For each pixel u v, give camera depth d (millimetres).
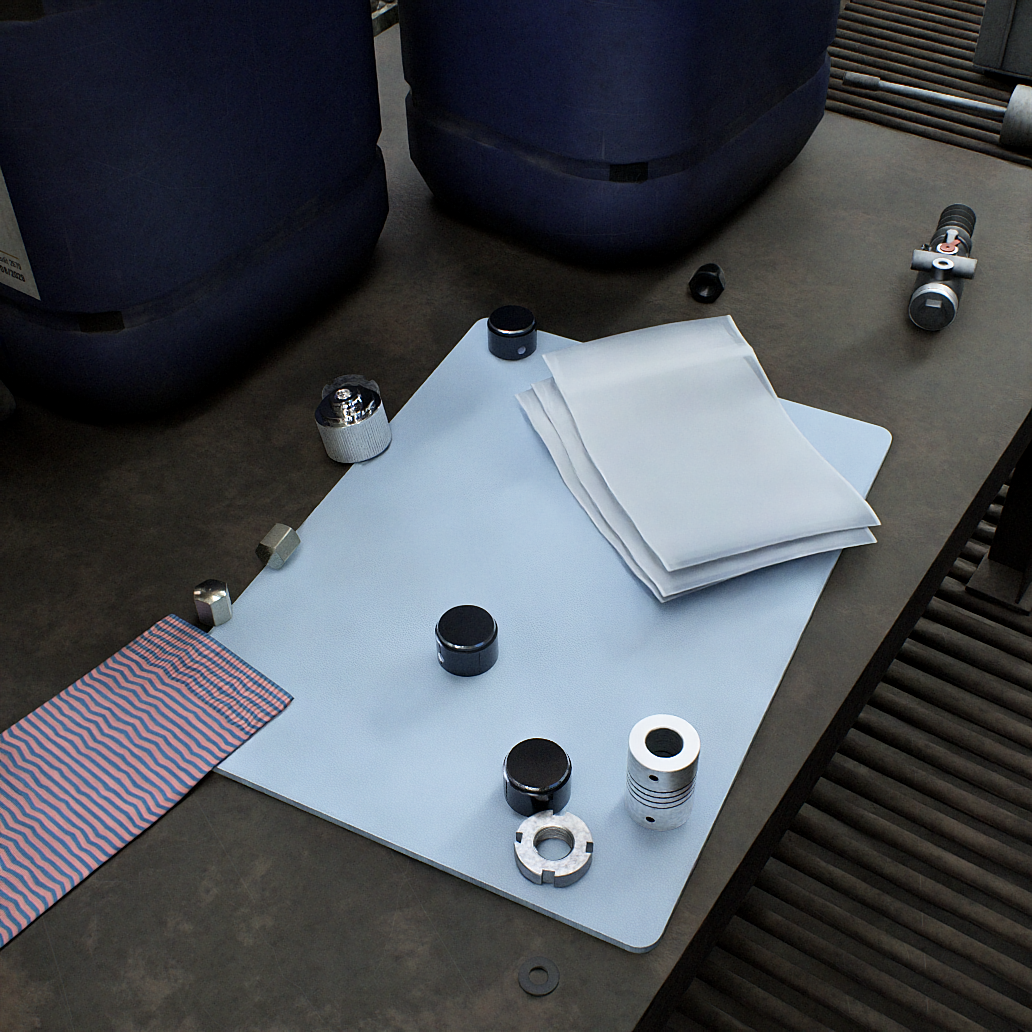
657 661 565
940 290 711
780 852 866
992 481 663
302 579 601
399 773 528
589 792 520
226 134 619
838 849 869
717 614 583
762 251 782
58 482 655
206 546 622
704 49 680
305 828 516
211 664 564
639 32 660
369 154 719
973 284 756
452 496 637
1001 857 862
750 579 597
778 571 600
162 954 481
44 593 604
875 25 1691
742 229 799
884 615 586
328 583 599
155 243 611
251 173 643
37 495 648
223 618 581
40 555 620
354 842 511
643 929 480
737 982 803
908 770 906
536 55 687
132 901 495
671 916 487
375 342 728
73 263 603
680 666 563
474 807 516
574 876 488
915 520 627
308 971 475
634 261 759
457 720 545
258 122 633
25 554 621
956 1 1726
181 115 592
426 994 468
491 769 528
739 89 724
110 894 498
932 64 1608
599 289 759
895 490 641
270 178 655
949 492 639
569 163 720
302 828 516
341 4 650
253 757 534
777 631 575
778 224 802
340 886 498
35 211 586
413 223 809
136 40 556
